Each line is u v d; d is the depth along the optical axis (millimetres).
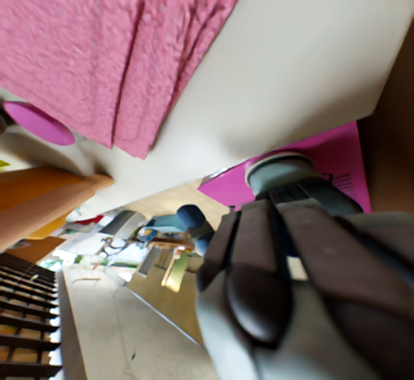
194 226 58
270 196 222
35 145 139
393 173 391
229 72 57
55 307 2444
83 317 1988
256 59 52
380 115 362
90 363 1285
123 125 80
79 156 141
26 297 2229
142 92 61
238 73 57
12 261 3377
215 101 69
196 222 59
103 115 72
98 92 62
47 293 2893
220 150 97
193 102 71
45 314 2094
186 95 69
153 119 72
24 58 55
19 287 2428
